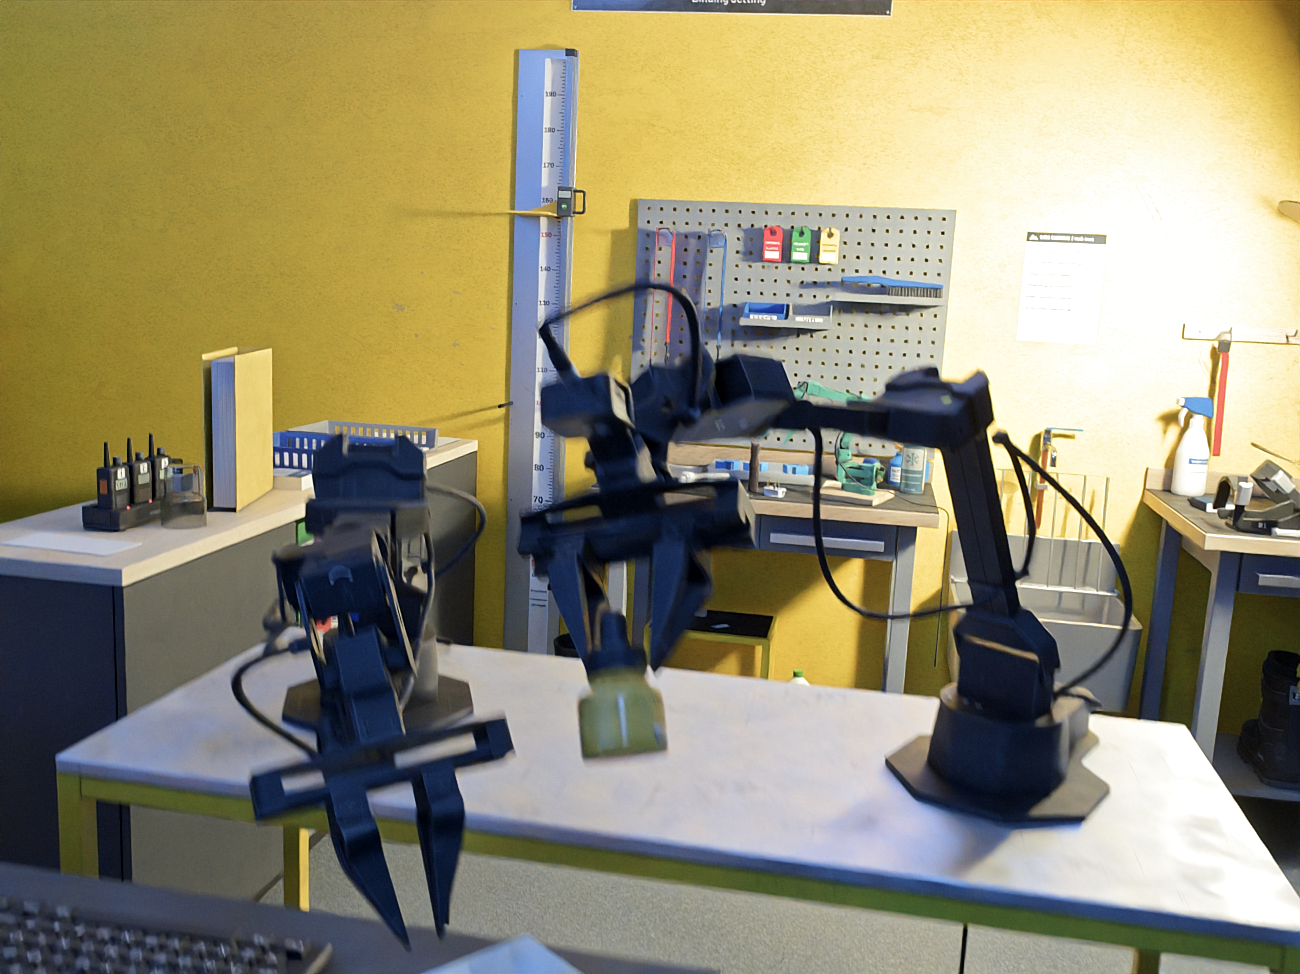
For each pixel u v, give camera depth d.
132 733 1.223
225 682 1.384
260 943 0.875
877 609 3.544
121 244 3.811
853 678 3.592
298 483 2.702
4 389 3.977
